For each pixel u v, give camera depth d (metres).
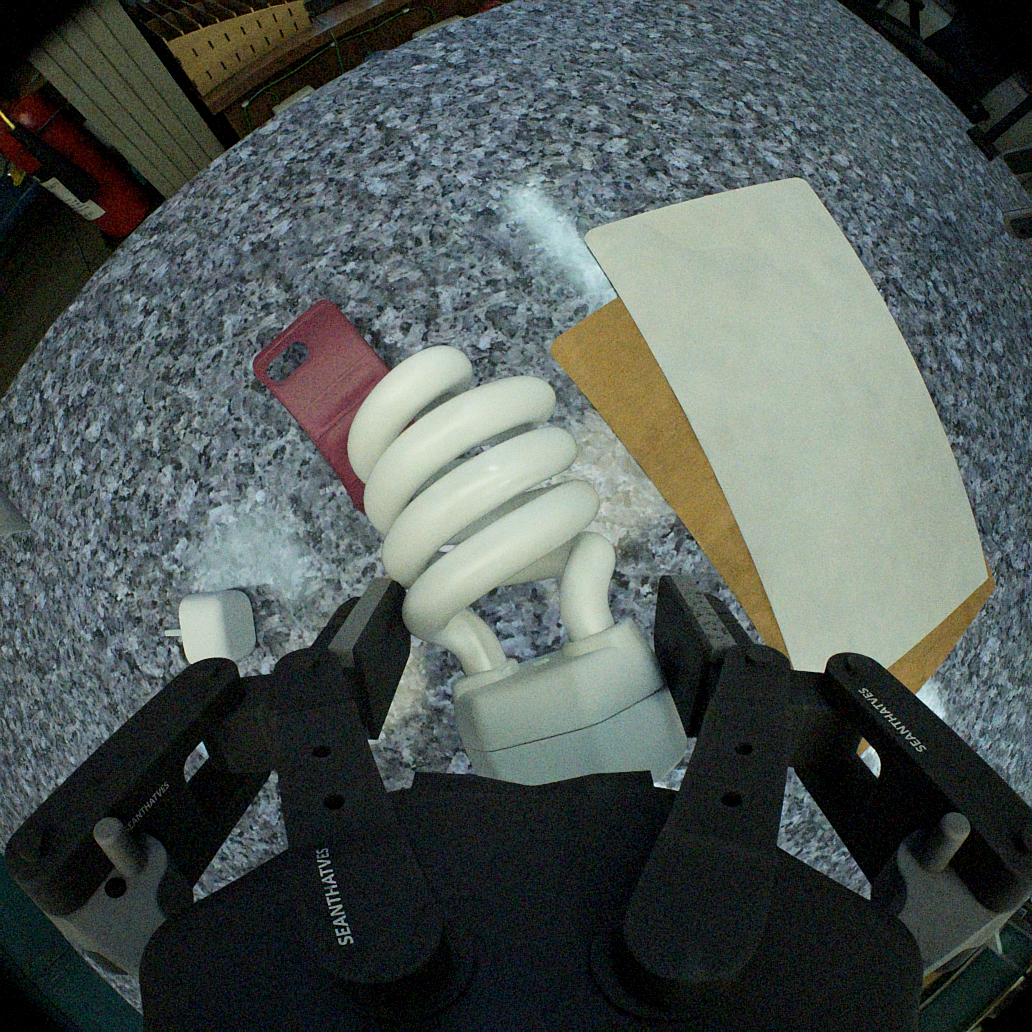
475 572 0.100
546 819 0.054
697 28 0.376
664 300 0.365
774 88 0.375
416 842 0.050
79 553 0.359
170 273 0.365
